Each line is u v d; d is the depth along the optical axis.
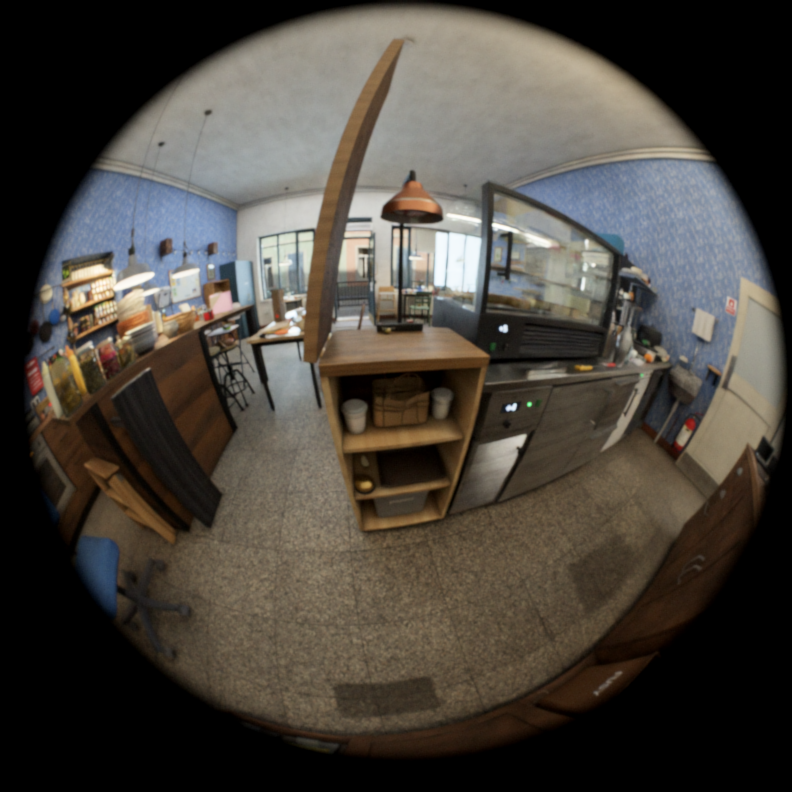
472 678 0.239
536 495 1.125
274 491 1.111
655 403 1.361
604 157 0.883
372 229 4.311
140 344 0.570
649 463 1.093
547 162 1.723
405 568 0.788
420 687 0.223
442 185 3.667
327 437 1.618
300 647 0.343
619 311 1.507
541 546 0.807
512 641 0.375
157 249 1.349
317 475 1.280
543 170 1.998
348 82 0.598
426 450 0.987
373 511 0.976
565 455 0.972
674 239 0.654
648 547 0.483
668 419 1.135
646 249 1.097
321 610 0.544
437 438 0.671
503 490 0.966
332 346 0.575
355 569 0.766
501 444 0.771
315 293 0.388
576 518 0.904
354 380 0.804
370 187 3.810
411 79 0.617
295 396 2.125
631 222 1.133
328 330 0.622
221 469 1.159
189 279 2.351
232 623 0.319
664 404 1.231
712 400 0.544
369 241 4.426
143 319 0.628
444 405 0.719
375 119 0.322
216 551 0.636
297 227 4.011
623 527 0.712
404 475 0.853
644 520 0.669
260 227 3.726
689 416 0.869
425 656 0.374
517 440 0.786
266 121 0.878
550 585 0.587
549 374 0.659
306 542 0.858
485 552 0.841
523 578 0.667
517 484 0.964
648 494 0.832
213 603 0.362
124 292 0.951
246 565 0.640
